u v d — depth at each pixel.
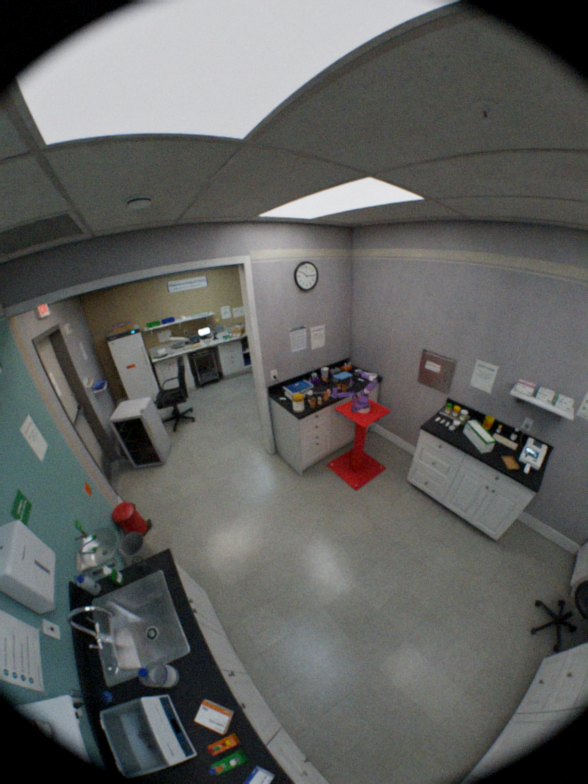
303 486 2.746
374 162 0.747
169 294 4.401
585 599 0.817
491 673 0.930
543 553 1.600
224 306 5.198
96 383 3.090
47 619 0.582
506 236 1.425
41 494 1.040
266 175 0.883
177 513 2.421
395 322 2.644
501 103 0.265
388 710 0.895
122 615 0.953
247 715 0.620
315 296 2.701
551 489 1.655
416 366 2.615
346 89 0.332
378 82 0.298
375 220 2.096
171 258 1.703
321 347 3.058
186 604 0.973
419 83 0.280
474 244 1.658
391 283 2.495
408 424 2.976
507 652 1.017
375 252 2.496
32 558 0.624
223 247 1.911
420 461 2.334
